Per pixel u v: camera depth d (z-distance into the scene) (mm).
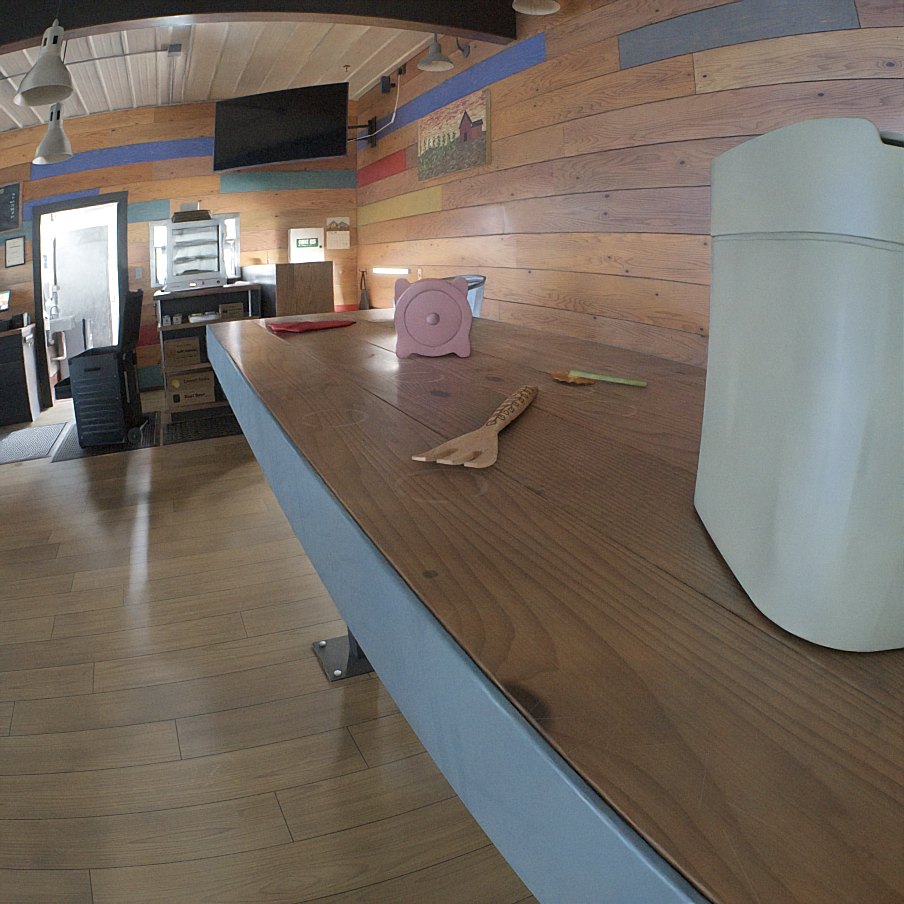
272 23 3359
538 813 200
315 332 1342
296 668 1778
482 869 1066
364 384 786
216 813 1170
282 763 1373
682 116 2197
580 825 173
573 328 3233
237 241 5755
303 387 774
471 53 3625
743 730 192
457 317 963
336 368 900
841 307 200
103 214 8978
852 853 120
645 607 284
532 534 367
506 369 883
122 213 5096
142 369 5682
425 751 1449
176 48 3397
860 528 209
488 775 239
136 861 964
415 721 323
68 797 1095
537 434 569
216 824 1135
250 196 5672
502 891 1001
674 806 161
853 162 175
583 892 174
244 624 1995
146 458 3719
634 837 151
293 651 1864
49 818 1003
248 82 4740
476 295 2343
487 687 231
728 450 321
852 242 187
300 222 6000
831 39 1390
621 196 2684
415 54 4378
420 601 296
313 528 494
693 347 2466
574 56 2712
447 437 561
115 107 4603
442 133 4140
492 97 3512
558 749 196
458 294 952
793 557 241
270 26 3412
